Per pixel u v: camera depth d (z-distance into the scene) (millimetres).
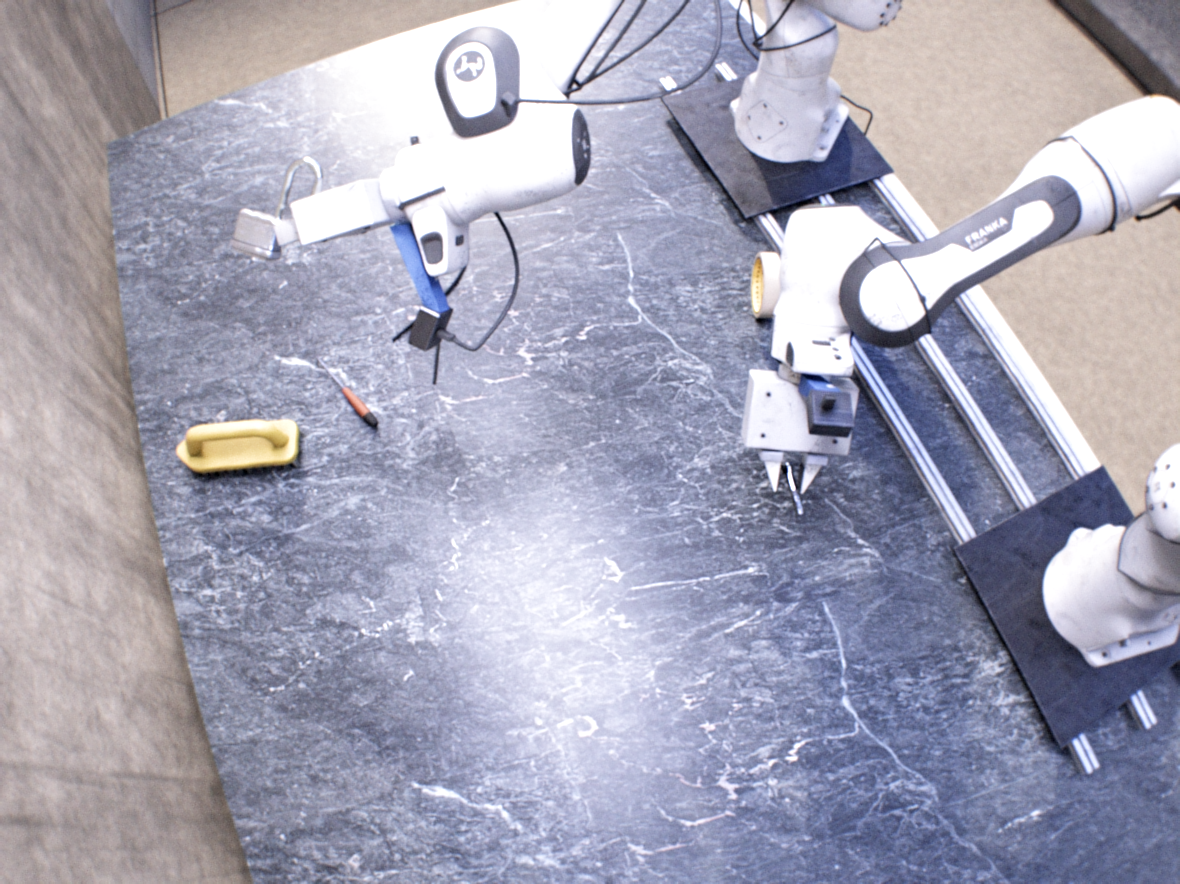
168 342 1142
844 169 1257
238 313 1162
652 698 938
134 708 915
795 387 901
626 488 1050
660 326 1154
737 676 949
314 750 905
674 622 977
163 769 920
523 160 701
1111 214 691
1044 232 683
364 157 1294
